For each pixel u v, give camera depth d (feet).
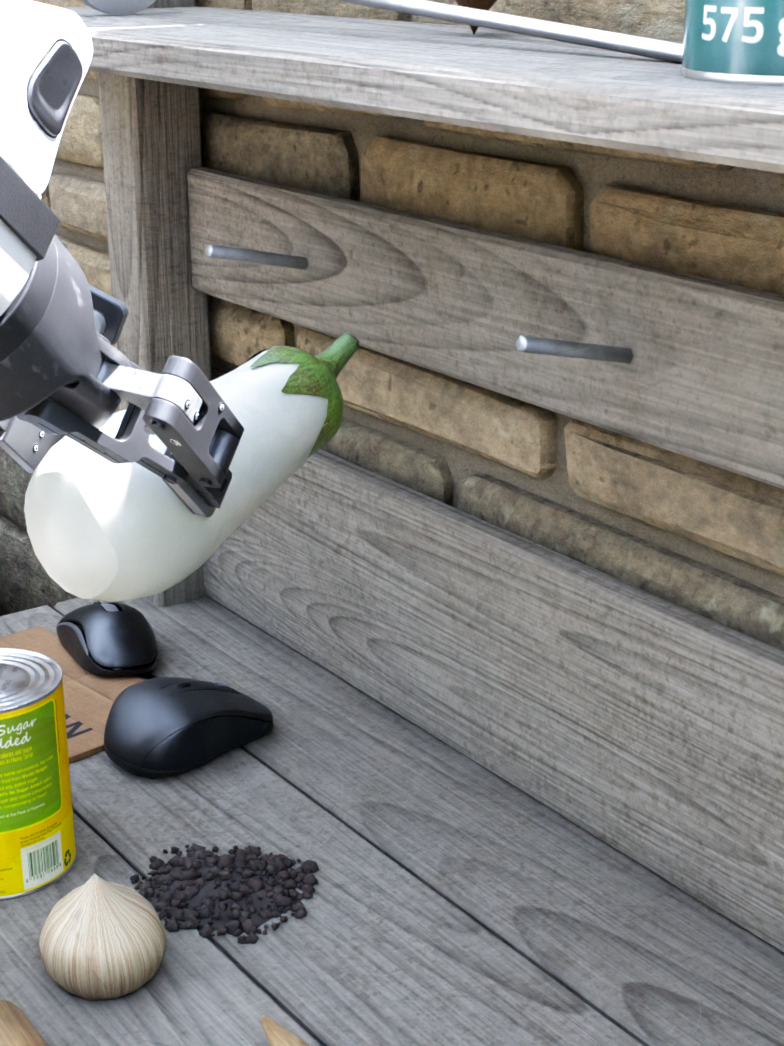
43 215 1.729
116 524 2.187
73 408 1.999
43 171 1.762
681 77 1.879
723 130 1.671
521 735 3.011
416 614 3.215
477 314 2.873
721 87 1.765
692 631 2.592
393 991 2.490
